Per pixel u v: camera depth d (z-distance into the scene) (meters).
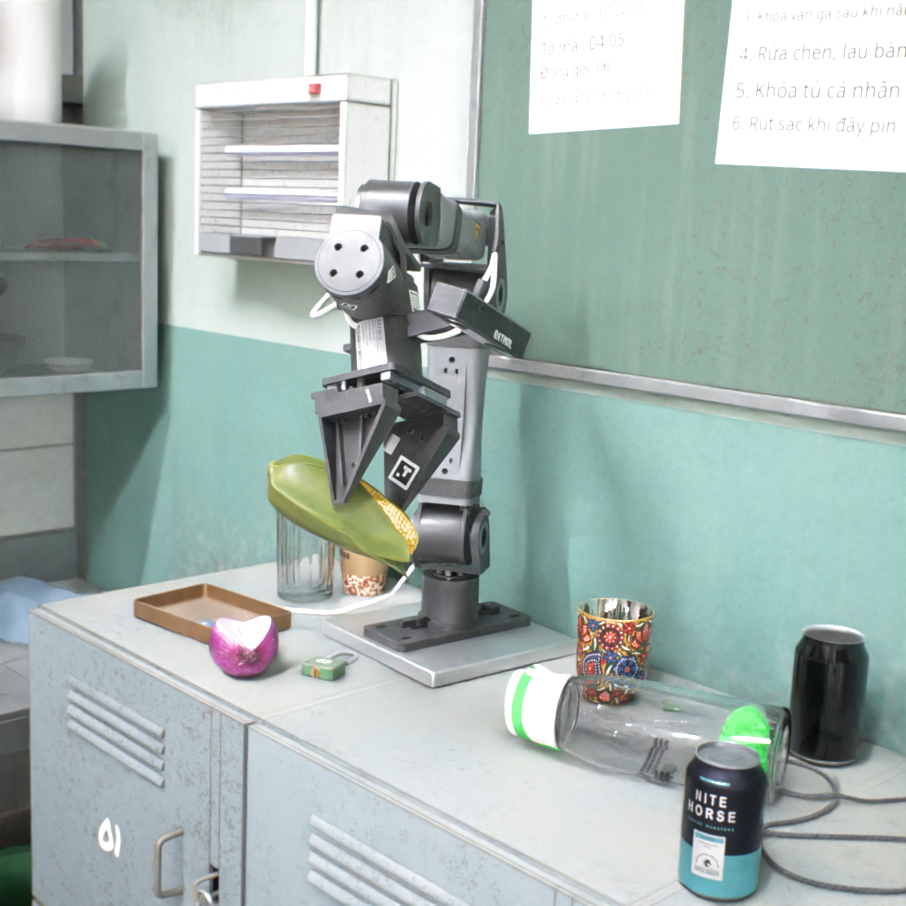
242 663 1.317
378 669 1.388
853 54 1.198
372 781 1.121
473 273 1.383
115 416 2.256
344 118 1.613
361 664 1.401
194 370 2.063
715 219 1.323
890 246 1.190
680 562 1.407
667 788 1.126
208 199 1.869
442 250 1.240
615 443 1.457
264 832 1.225
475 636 1.451
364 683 1.345
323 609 1.589
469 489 1.399
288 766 1.186
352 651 1.410
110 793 1.439
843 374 1.236
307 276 1.833
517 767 1.155
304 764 1.168
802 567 1.298
